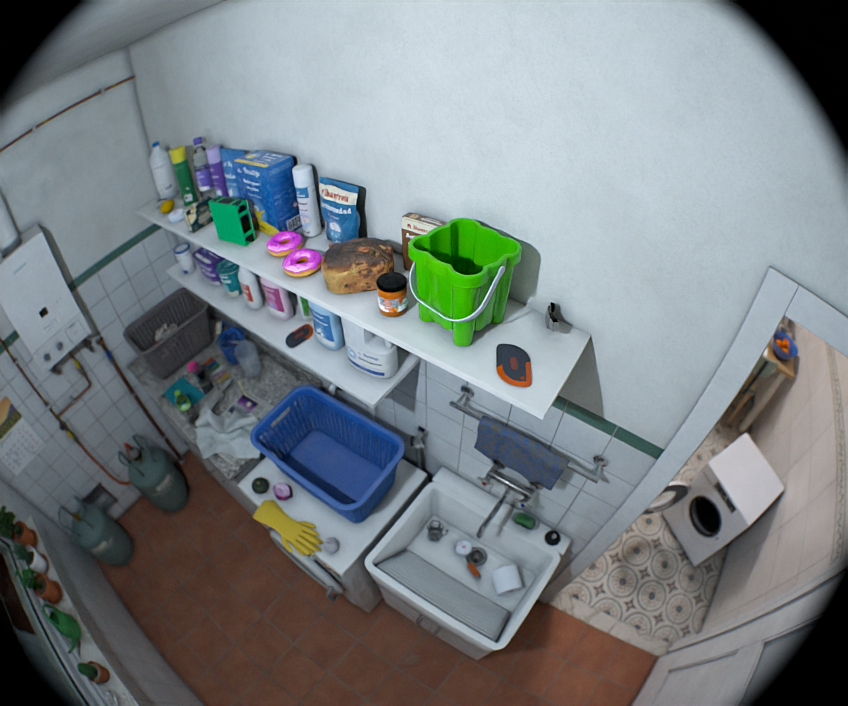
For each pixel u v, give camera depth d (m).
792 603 0.895
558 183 0.744
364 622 2.031
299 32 0.826
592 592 2.057
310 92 0.946
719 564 2.013
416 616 1.775
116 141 1.515
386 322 0.957
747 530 1.922
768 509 1.769
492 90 0.694
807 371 1.913
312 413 1.818
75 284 1.662
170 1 0.525
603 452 1.109
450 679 1.790
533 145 0.724
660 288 0.734
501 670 1.804
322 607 2.089
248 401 1.944
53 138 1.216
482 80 0.690
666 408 0.885
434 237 0.866
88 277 1.715
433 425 1.583
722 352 0.708
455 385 1.349
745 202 0.518
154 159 1.416
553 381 0.828
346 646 1.933
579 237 0.789
